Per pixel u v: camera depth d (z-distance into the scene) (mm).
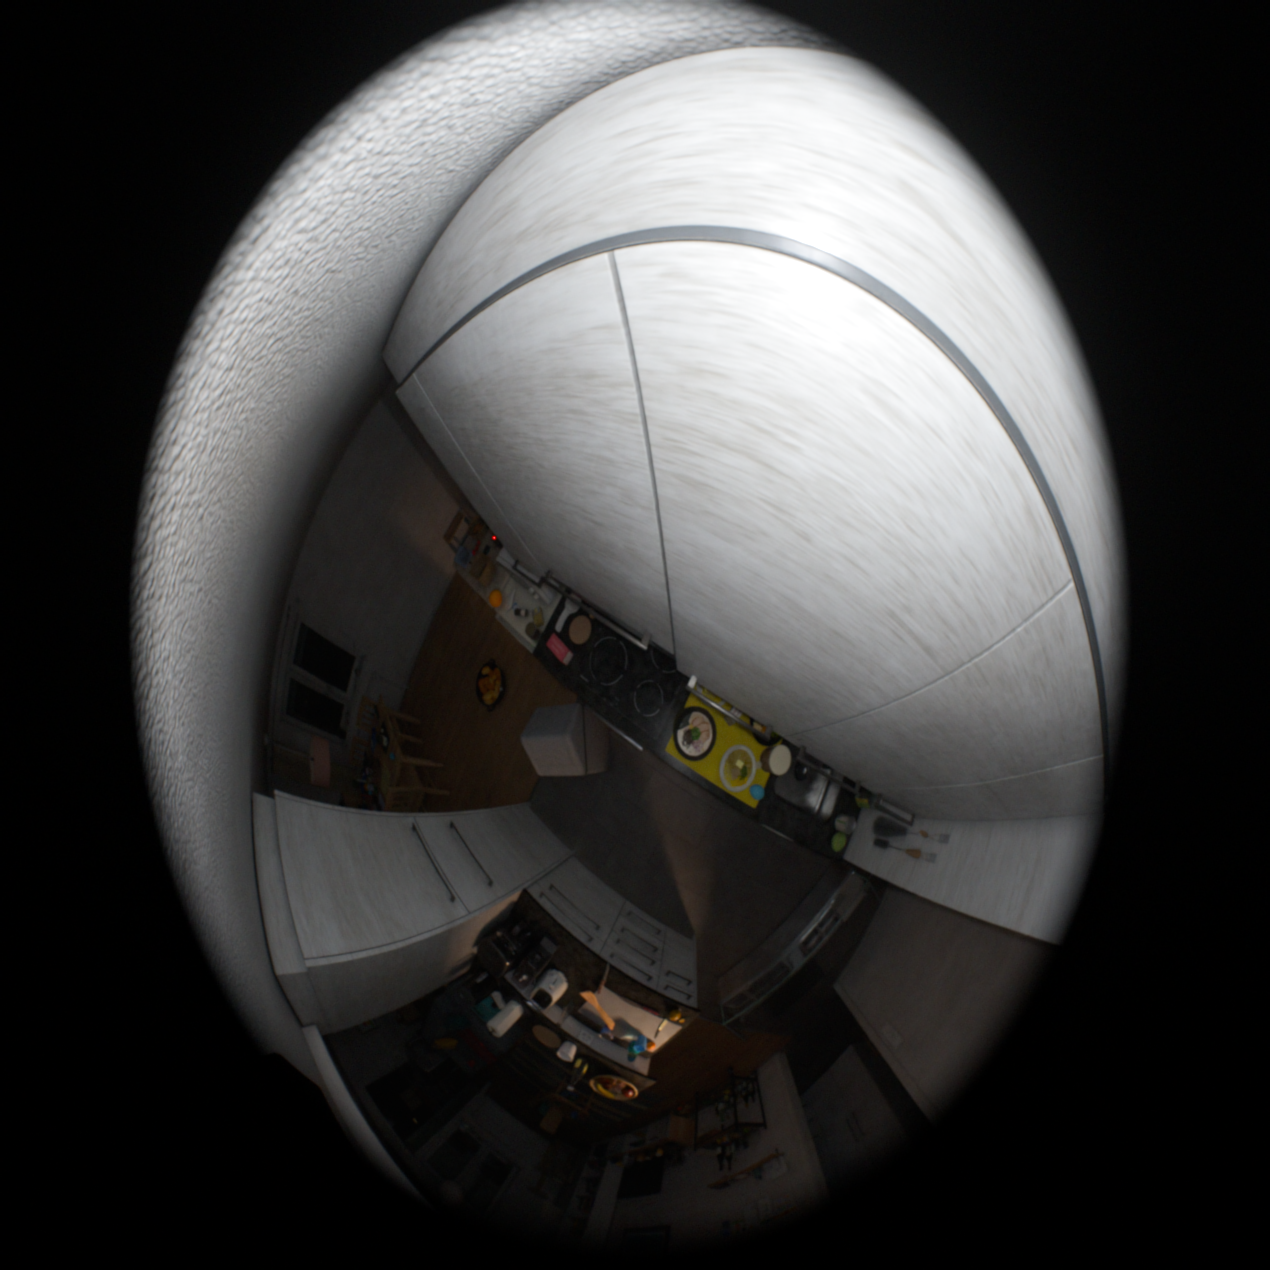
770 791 1025
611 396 203
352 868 312
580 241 94
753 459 173
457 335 188
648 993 745
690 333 122
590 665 1419
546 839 1724
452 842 974
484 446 412
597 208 67
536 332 168
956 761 135
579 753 1465
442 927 495
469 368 239
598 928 1114
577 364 187
